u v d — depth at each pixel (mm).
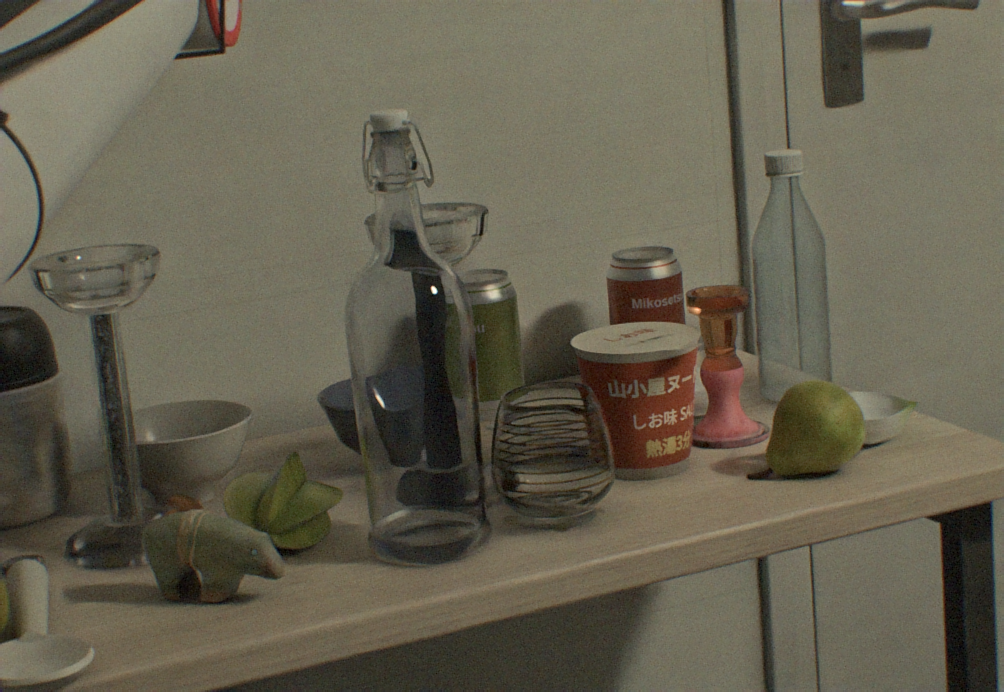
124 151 1757
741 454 1675
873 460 1631
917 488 1566
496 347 1814
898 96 2062
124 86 972
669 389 1609
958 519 1630
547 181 1921
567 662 2019
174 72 1762
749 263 2009
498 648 1986
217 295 1812
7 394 1608
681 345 1600
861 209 2068
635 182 1958
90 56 942
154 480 1642
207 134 1783
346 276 1857
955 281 2129
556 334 1952
